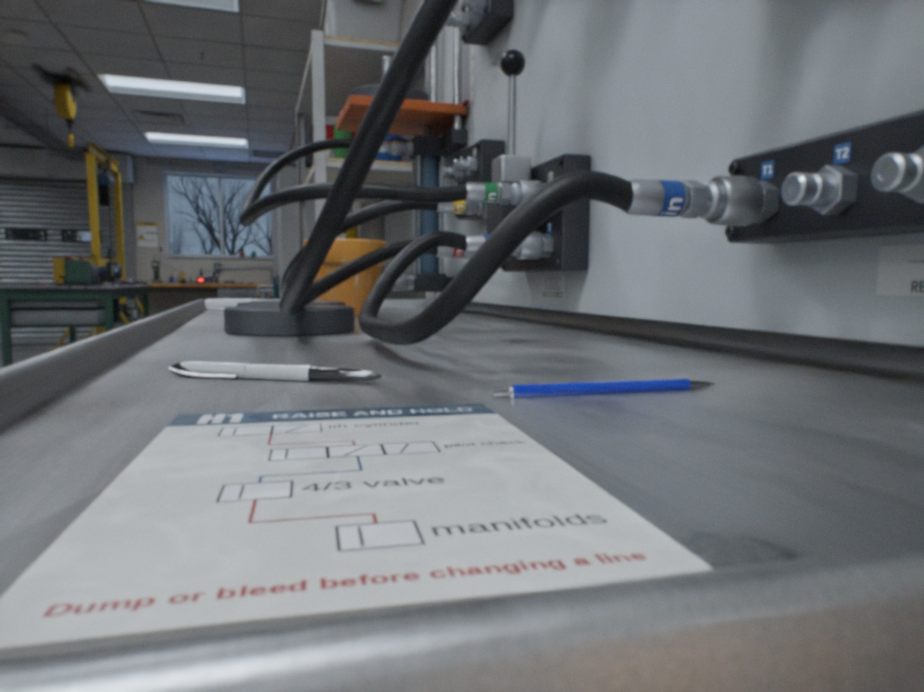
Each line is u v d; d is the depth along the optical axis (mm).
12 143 9032
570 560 149
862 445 265
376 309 703
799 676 92
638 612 87
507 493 195
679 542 165
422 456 236
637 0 682
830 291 461
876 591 96
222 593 133
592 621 85
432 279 1303
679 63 617
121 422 300
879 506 194
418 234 1291
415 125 1305
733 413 327
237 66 5634
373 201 3596
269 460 230
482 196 772
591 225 783
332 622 81
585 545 157
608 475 221
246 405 341
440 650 79
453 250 901
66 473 222
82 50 5312
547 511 180
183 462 227
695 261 600
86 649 117
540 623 84
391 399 360
